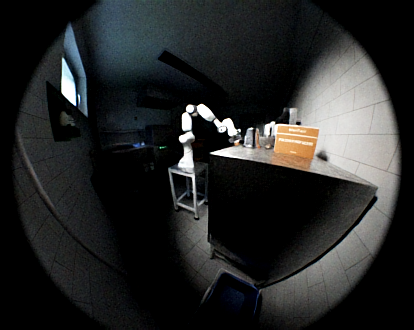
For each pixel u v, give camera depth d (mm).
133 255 593
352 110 136
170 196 1625
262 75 1379
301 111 677
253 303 231
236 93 2469
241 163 292
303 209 189
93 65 664
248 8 313
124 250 610
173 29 560
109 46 518
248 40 682
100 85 1181
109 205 789
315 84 358
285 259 235
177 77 1645
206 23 514
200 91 2456
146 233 867
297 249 203
